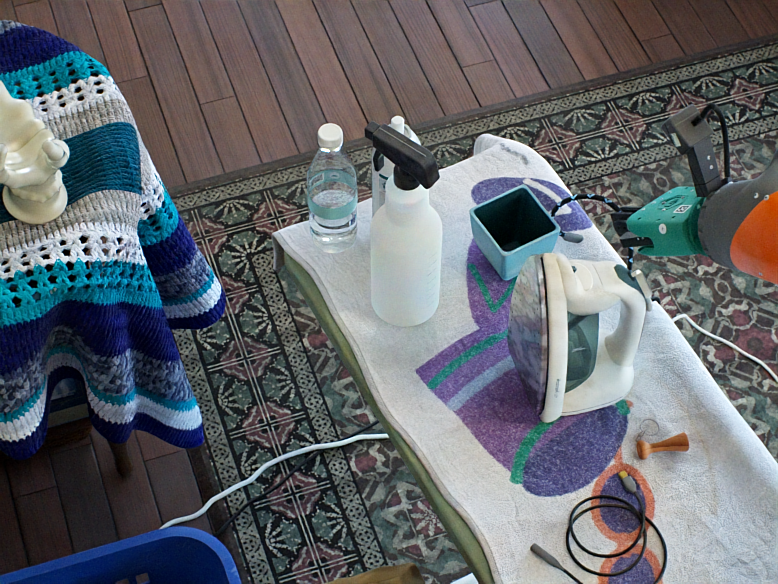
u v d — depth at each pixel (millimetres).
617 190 3349
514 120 3464
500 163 2209
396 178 1865
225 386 3055
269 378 3066
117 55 3585
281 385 3057
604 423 1966
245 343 3114
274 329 3134
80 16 3660
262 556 2842
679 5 3692
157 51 3593
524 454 1939
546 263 1775
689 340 3124
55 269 2272
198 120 3469
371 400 1995
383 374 2006
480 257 2117
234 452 2968
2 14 3664
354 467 2951
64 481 2936
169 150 3416
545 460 1934
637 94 3513
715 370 3082
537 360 1865
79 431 2945
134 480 2938
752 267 1738
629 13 3674
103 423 2514
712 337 3125
